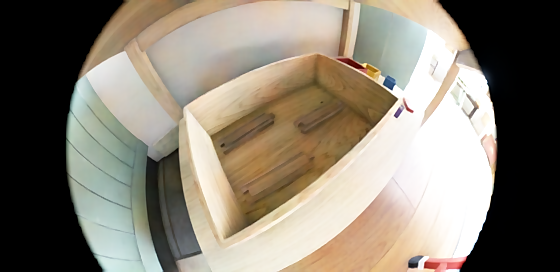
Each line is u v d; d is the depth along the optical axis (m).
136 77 0.204
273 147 0.277
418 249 0.185
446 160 0.331
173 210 0.369
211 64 0.378
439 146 0.388
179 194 0.407
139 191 0.257
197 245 0.304
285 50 0.489
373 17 0.345
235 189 0.235
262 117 0.311
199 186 0.127
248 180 0.243
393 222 0.285
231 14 0.258
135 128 0.314
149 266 0.114
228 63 0.414
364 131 0.280
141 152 0.343
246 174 0.250
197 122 0.255
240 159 0.269
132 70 0.173
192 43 0.272
